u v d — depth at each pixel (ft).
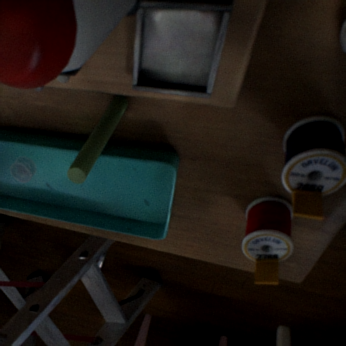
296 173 0.654
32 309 3.859
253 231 0.796
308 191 0.665
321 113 0.684
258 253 0.822
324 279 4.252
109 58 0.713
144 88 0.702
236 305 5.168
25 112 0.926
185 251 1.083
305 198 0.659
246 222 0.927
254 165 0.807
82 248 4.206
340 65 0.620
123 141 0.884
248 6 0.576
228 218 0.938
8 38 0.262
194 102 0.717
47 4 0.259
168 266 5.085
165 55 0.671
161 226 1.012
